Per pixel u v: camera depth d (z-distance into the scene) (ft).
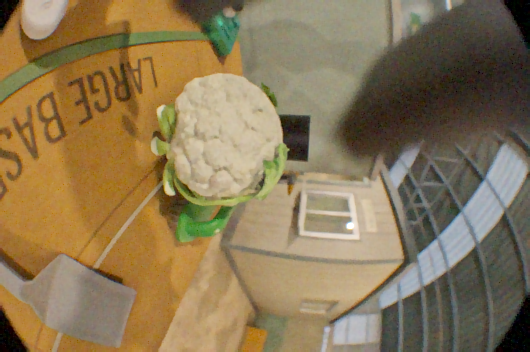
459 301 4.690
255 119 0.592
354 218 7.656
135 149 0.629
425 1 7.160
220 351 7.069
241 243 7.280
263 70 1.826
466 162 8.261
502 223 3.401
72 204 0.355
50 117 0.253
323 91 1.801
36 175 0.222
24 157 0.175
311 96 1.870
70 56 0.255
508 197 3.258
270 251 6.842
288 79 1.823
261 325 14.341
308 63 1.666
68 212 0.337
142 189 0.680
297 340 12.598
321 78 1.724
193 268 1.071
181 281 0.932
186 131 0.534
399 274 5.455
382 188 8.957
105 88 0.438
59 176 0.309
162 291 0.756
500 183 4.239
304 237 7.230
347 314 10.086
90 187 0.430
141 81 0.595
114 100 0.490
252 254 7.139
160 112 0.610
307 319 14.289
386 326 11.125
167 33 0.644
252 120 0.581
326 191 9.289
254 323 14.563
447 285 6.745
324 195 9.250
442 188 11.059
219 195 0.680
